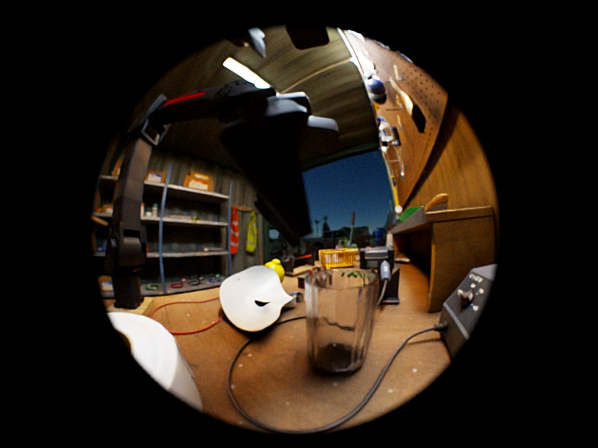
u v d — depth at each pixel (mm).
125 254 100
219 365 84
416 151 341
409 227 249
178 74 346
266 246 2657
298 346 130
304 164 2161
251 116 62
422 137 247
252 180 76
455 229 112
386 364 71
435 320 101
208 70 451
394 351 87
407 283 270
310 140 148
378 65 217
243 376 76
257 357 108
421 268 359
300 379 78
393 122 476
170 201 1341
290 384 72
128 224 112
